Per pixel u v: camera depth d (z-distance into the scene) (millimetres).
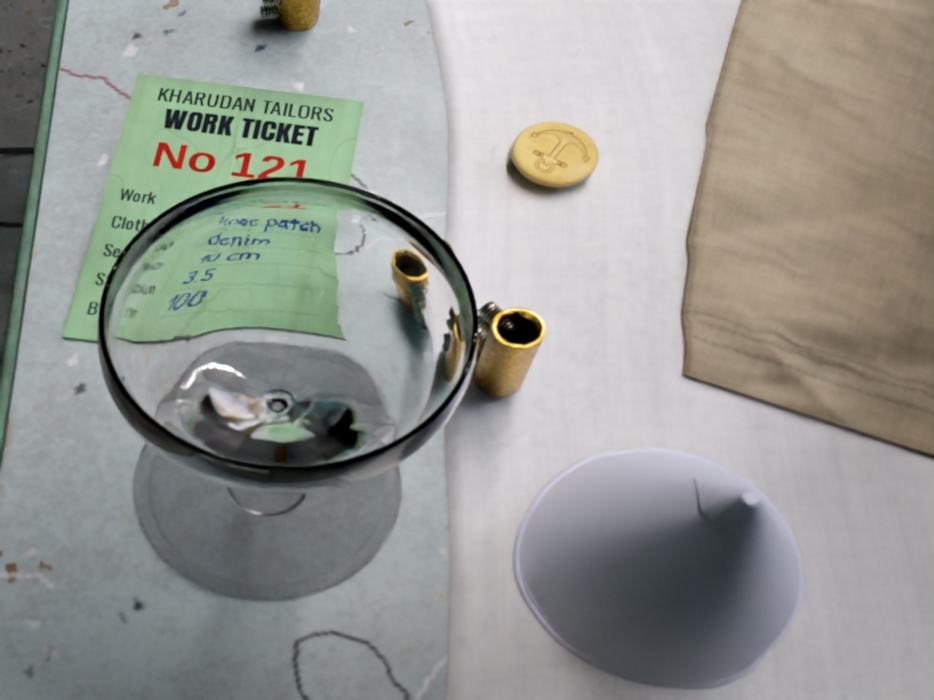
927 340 475
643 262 490
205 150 509
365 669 419
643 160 512
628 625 404
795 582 423
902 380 468
